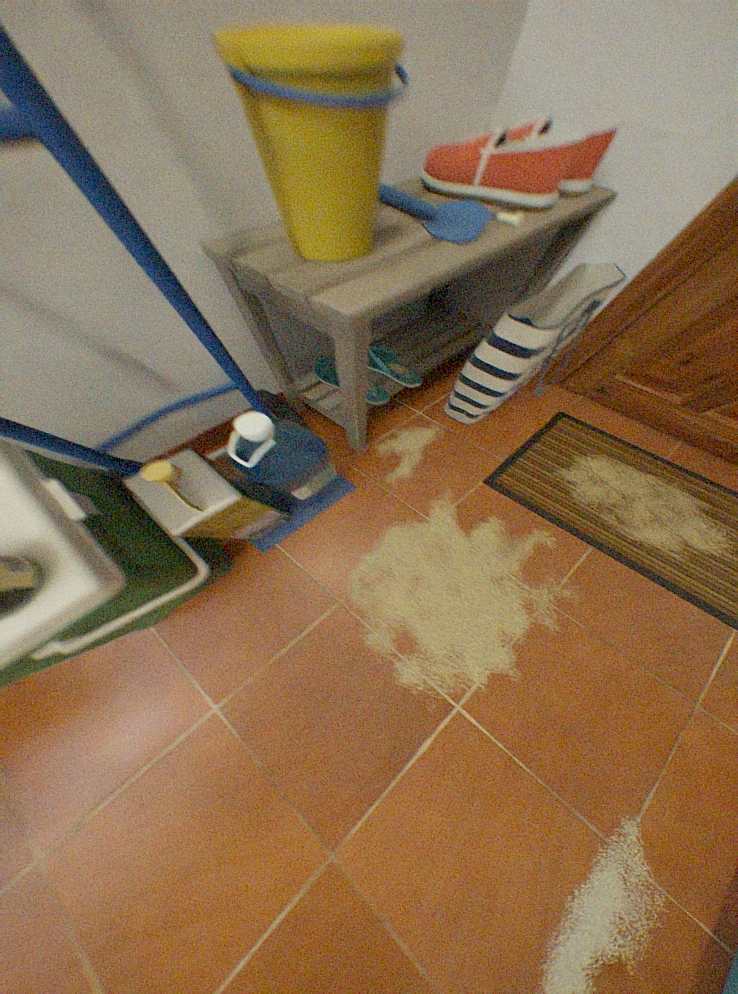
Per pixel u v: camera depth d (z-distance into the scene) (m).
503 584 0.549
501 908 0.358
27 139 0.151
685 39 0.333
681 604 0.533
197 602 0.530
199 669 0.479
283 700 0.459
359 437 0.603
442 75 0.380
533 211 0.389
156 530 0.441
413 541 0.588
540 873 0.372
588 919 0.353
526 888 0.366
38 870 0.371
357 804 0.402
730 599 0.534
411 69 0.353
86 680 0.471
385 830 0.390
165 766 0.420
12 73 0.132
